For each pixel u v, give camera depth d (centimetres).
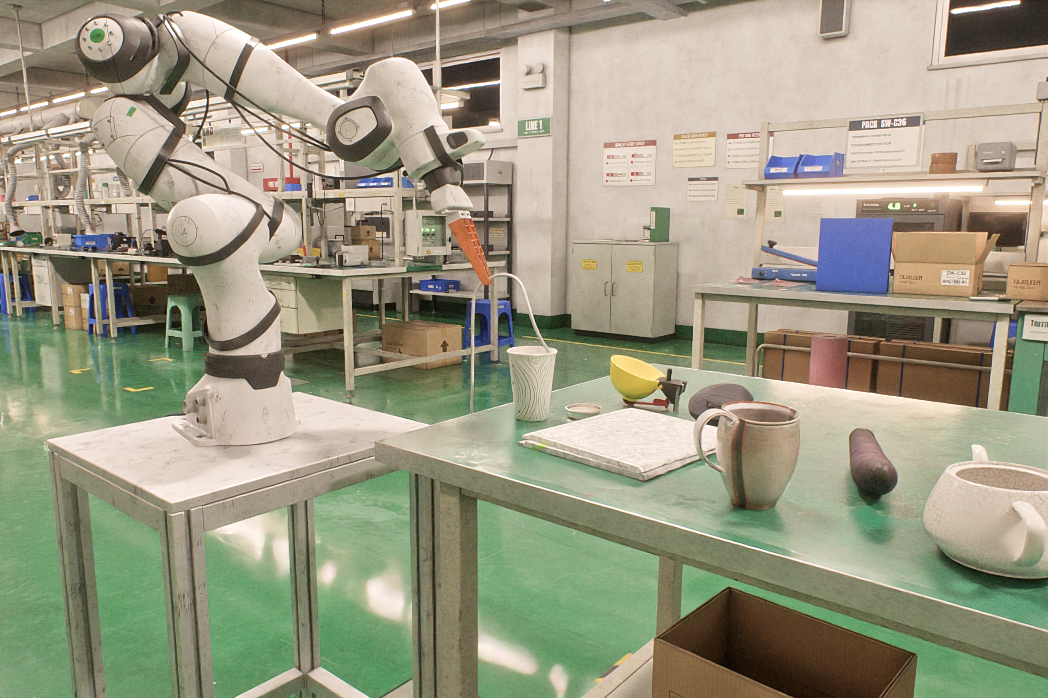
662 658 127.0
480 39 778.7
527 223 785.6
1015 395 283.7
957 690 179.3
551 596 223.5
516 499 92.1
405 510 289.5
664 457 96.1
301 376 539.0
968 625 61.8
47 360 595.5
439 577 133.7
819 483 91.5
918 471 96.1
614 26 723.6
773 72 634.1
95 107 891.4
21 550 252.7
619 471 94.4
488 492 94.9
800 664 137.0
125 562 244.3
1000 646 60.5
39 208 873.2
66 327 776.2
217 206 109.7
